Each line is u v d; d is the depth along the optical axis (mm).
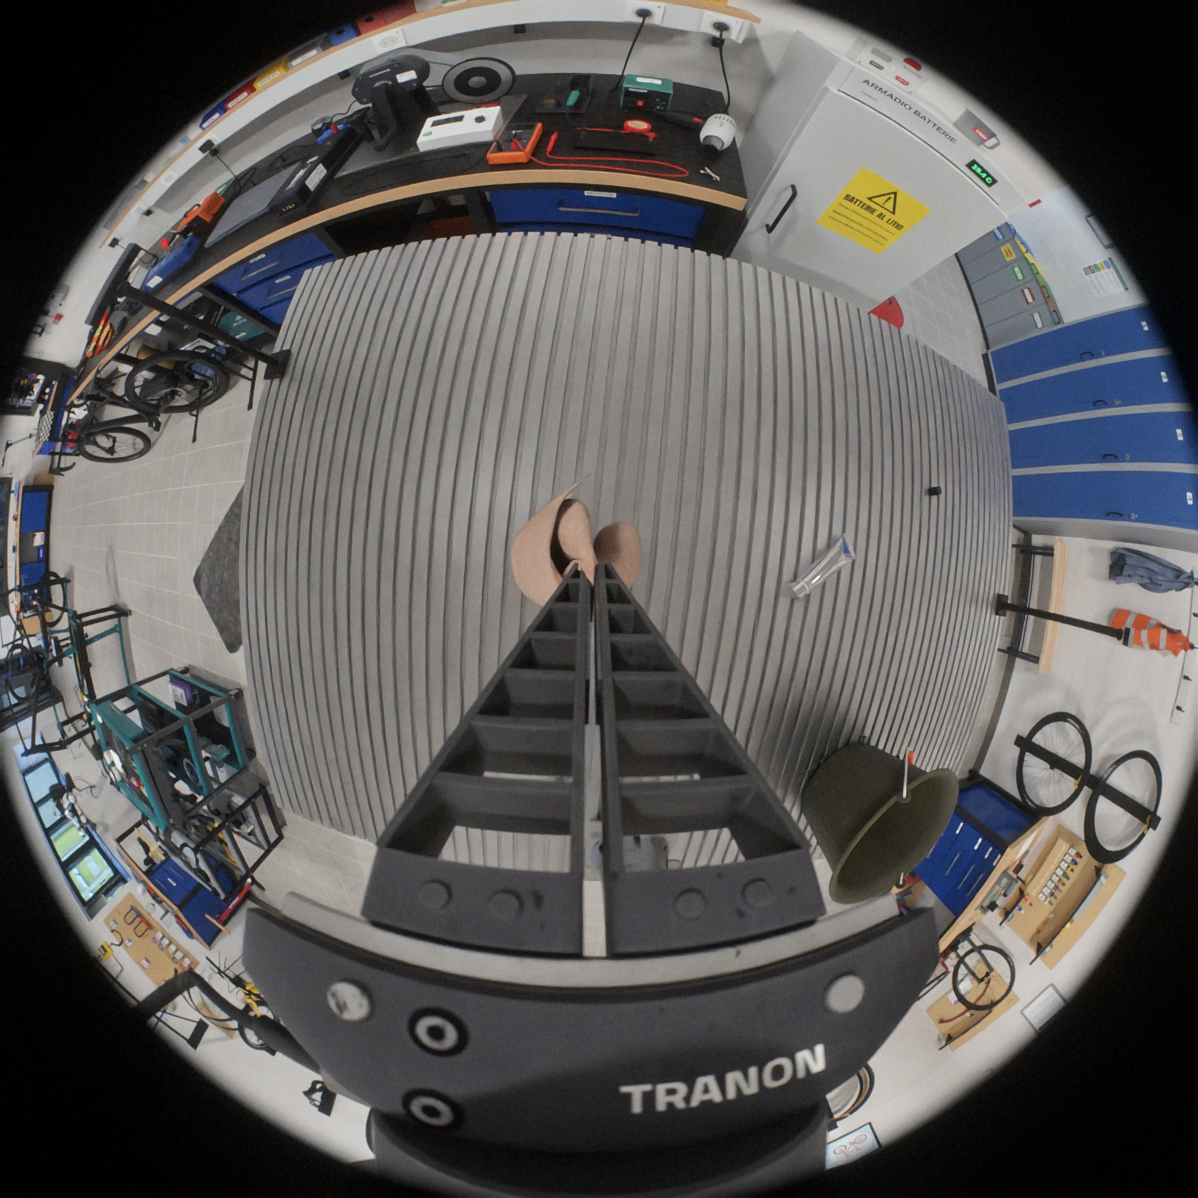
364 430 569
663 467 602
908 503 613
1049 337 671
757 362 581
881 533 619
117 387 1020
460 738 65
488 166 422
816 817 601
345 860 1600
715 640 630
